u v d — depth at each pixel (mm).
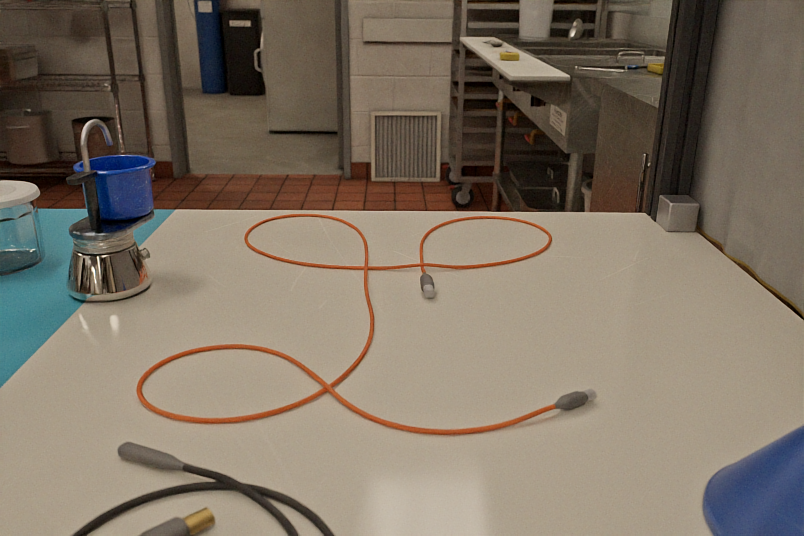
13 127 3724
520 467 447
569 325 635
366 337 610
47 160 3891
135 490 423
